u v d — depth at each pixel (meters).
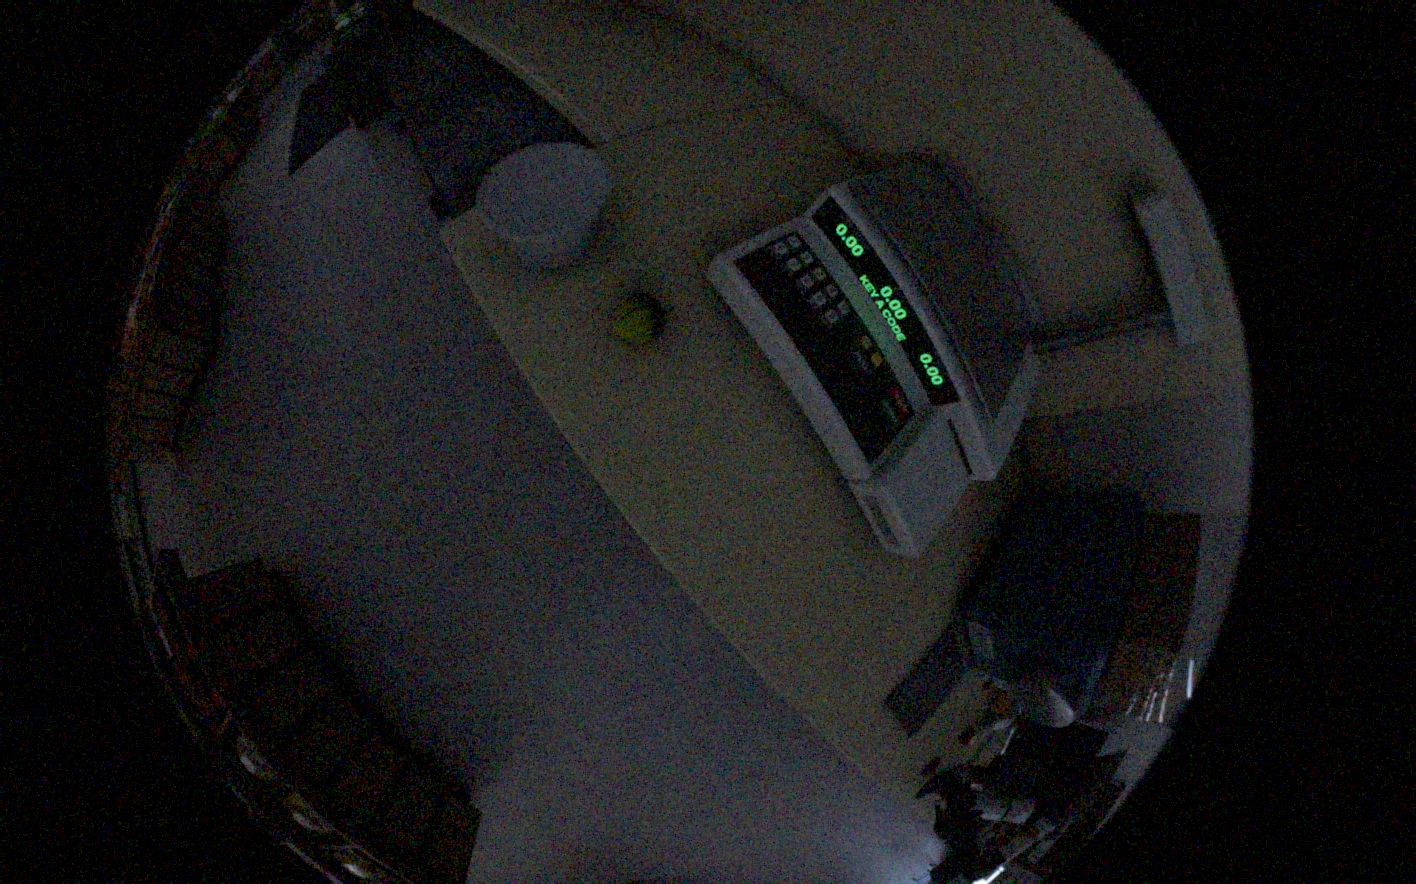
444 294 1.105
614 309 0.315
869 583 0.357
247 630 0.438
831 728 0.361
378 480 1.013
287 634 0.656
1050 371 0.336
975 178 0.275
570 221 0.311
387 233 1.043
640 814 1.099
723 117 0.361
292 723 0.380
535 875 0.873
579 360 0.306
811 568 0.341
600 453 0.305
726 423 0.330
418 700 0.954
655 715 1.170
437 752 0.930
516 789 0.992
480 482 1.107
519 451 1.144
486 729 1.012
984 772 0.389
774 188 0.365
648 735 1.155
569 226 0.310
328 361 0.970
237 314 0.764
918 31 0.150
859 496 0.330
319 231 0.935
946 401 0.296
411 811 0.537
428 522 1.052
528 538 1.131
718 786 1.194
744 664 1.260
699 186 0.343
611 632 1.165
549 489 1.158
